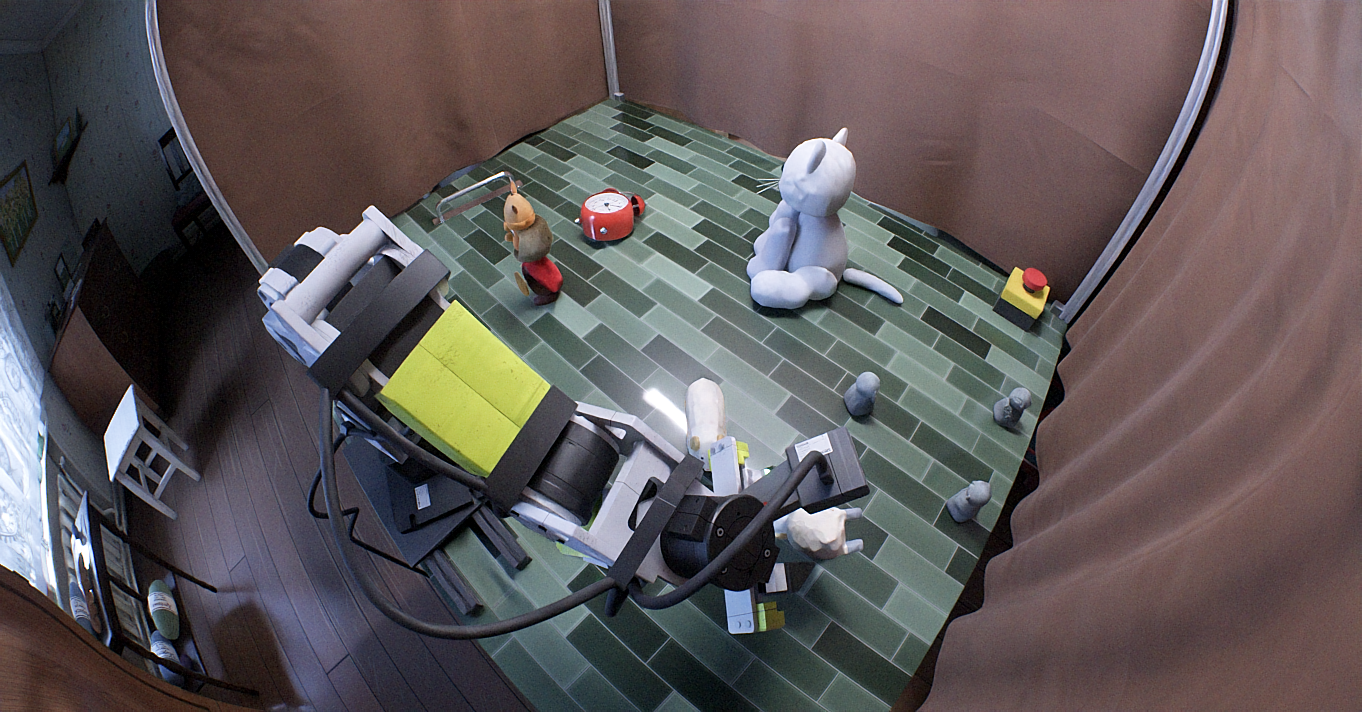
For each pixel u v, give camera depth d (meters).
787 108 0.846
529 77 0.921
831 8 0.665
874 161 0.788
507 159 0.956
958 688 0.340
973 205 0.728
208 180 0.479
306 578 1.057
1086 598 0.232
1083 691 0.186
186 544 1.027
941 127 0.670
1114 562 0.242
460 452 0.234
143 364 1.222
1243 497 0.128
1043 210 0.631
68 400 0.642
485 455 0.244
